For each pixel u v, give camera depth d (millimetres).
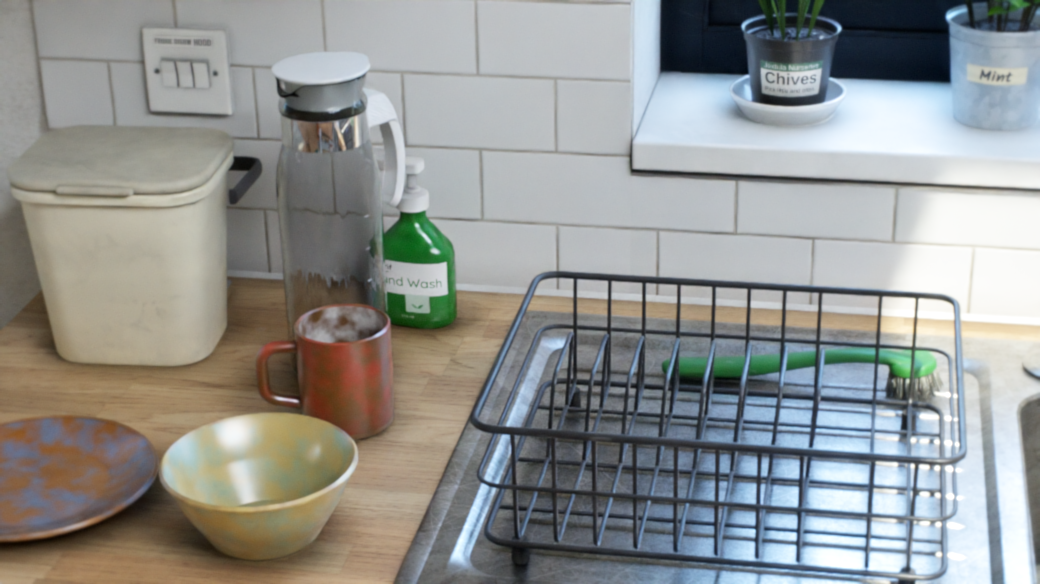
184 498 1410
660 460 1541
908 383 1663
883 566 1436
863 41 1942
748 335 1625
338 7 1810
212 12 1836
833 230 1810
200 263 1724
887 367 1740
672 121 1847
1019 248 1782
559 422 1602
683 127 1831
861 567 1435
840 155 1766
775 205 1810
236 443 1523
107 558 1461
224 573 1438
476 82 1815
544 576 1433
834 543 1462
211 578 1432
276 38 1835
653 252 1854
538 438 1628
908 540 1365
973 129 1809
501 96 1816
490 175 1852
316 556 1457
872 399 1622
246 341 1808
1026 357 1726
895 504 1518
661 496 1386
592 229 1856
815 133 1808
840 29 1822
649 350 1782
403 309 1817
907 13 1929
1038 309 1804
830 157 1769
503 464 1588
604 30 1770
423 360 1763
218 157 1721
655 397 1691
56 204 1684
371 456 1599
